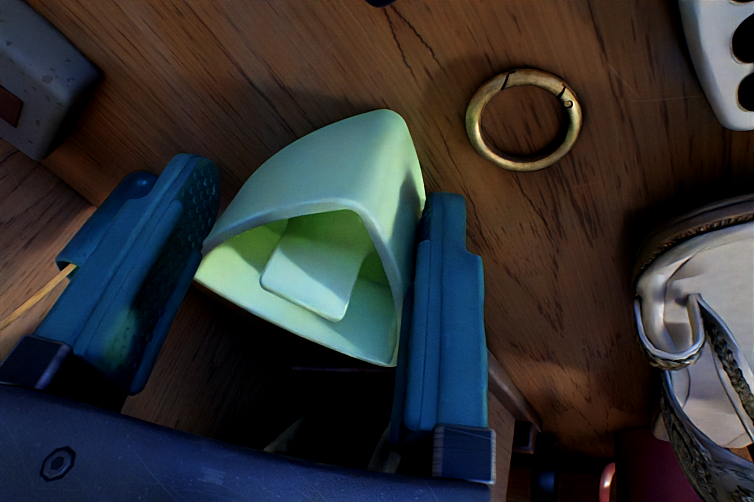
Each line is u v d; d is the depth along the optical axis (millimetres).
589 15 78
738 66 69
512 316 188
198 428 257
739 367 106
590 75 89
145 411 229
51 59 115
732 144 90
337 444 189
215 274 152
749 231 86
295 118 128
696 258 102
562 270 151
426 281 91
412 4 89
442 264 95
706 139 91
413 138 122
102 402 82
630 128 96
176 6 103
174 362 254
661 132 94
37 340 69
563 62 89
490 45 91
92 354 72
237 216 112
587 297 160
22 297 186
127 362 87
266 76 117
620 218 122
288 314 162
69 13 114
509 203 132
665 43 77
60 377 67
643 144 98
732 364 107
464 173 128
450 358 78
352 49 103
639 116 93
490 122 110
